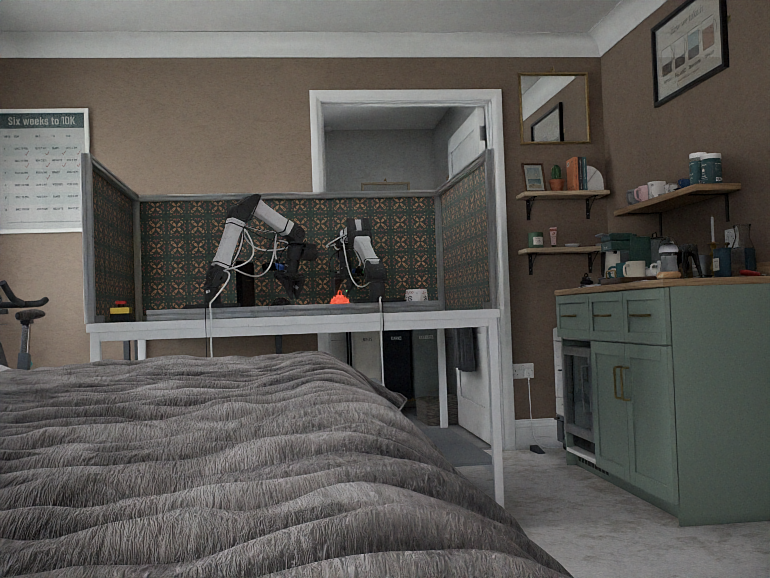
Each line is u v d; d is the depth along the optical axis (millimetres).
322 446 414
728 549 2761
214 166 4742
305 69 4818
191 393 857
